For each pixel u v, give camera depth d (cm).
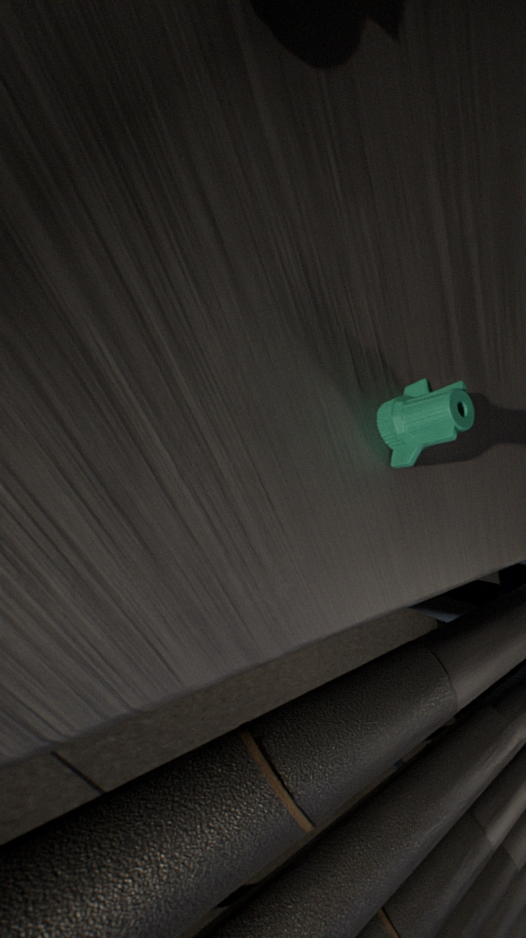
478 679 15.2
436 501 10.8
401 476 9.5
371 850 13.4
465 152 8.8
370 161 7.1
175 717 66.0
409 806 14.9
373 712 11.4
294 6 5.7
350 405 8.0
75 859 6.8
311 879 12.2
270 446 6.9
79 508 5.2
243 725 10.1
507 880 24.8
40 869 6.6
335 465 8.0
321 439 7.7
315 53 6.1
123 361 5.2
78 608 5.4
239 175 5.7
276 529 7.4
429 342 9.3
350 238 7.2
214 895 8.3
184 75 5.0
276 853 9.5
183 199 5.3
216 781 8.5
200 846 7.8
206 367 5.9
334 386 7.6
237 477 6.6
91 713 5.8
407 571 10.5
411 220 8.1
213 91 5.3
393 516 9.7
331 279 7.1
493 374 11.5
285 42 5.7
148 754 64.1
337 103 6.5
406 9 7.0
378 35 6.7
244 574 7.1
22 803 53.1
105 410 5.2
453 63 8.0
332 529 8.3
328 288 7.1
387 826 14.1
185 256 5.4
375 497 9.1
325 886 12.1
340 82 6.4
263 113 5.7
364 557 9.2
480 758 17.9
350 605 9.2
